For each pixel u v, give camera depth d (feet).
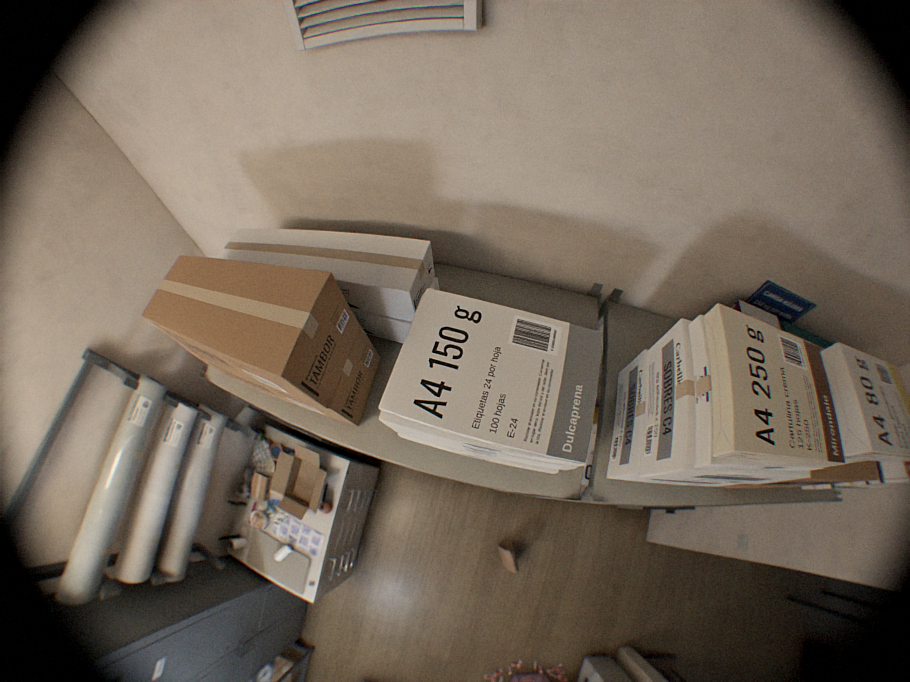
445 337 1.521
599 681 3.585
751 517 3.208
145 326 2.471
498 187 1.765
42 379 1.220
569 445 1.275
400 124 1.458
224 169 1.846
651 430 1.394
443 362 1.460
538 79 1.070
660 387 1.425
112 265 1.852
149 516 2.057
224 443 4.261
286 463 4.709
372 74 1.159
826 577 4.368
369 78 1.182
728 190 1.180
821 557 1.729
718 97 0.795
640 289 2.199
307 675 4.159
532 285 2.458
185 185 2.035
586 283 2.342
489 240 2.213
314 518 4.603
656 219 1.590
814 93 0.546
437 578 6.016
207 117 1.347
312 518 4.599
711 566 5.503
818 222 0.990
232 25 0.799
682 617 4.861
